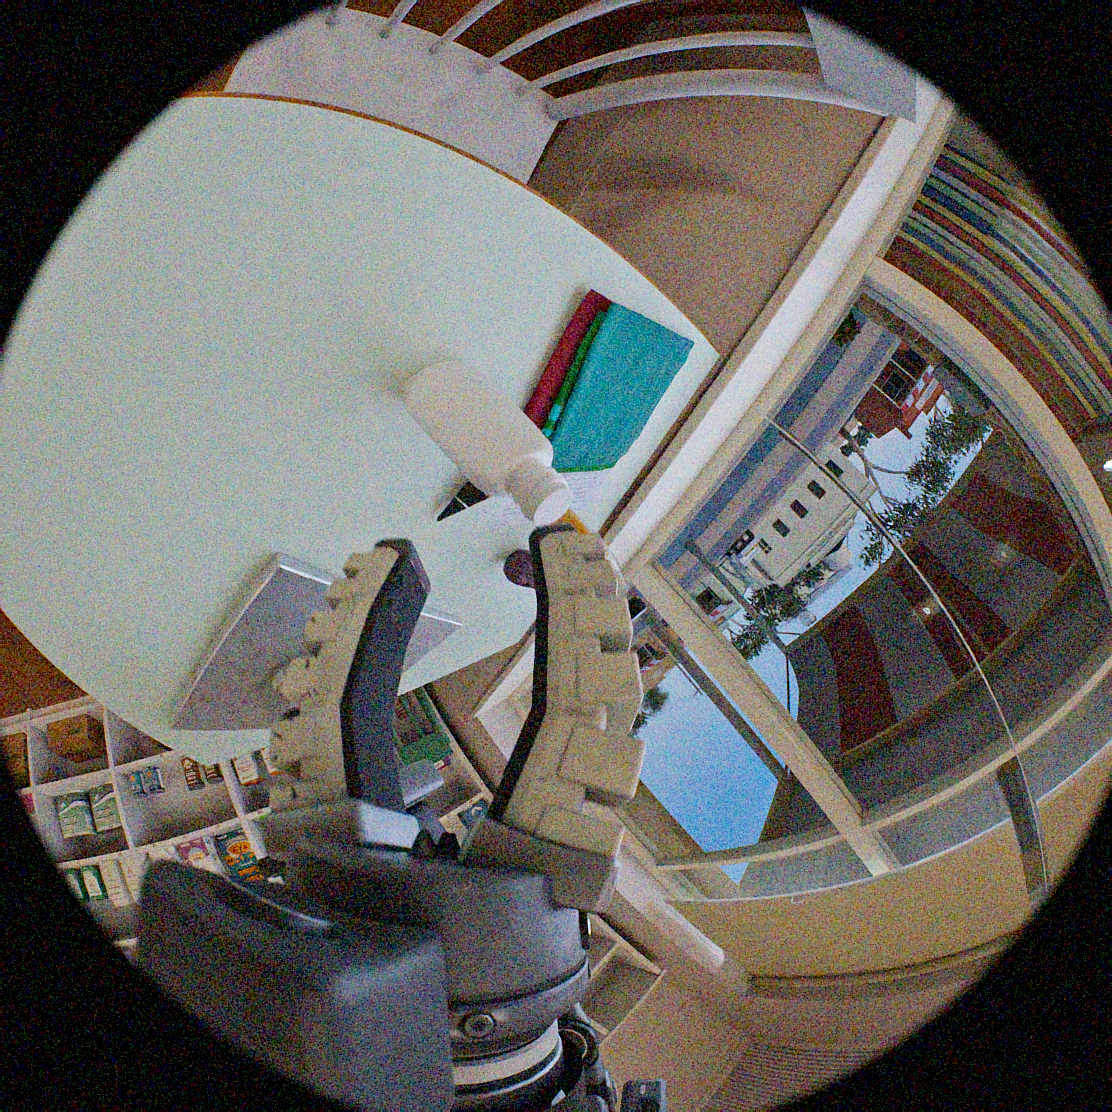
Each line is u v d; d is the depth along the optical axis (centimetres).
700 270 38.4
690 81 8.5
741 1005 46.1
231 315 8.0
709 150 27.4
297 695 5.2
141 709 13.9
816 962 36.6
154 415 7.5
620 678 5.5
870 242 26.2
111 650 9.7
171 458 9.6
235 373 10.1
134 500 8.6
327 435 16.8
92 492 5.8
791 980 39.6
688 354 32.5
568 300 20.0
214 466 12.1
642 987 64.5
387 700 6.8
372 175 7.2
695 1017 57.2
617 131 34.5
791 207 24.9
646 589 76.8
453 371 17.5
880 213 21.6
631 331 23.7
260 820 66.1
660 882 90.5
